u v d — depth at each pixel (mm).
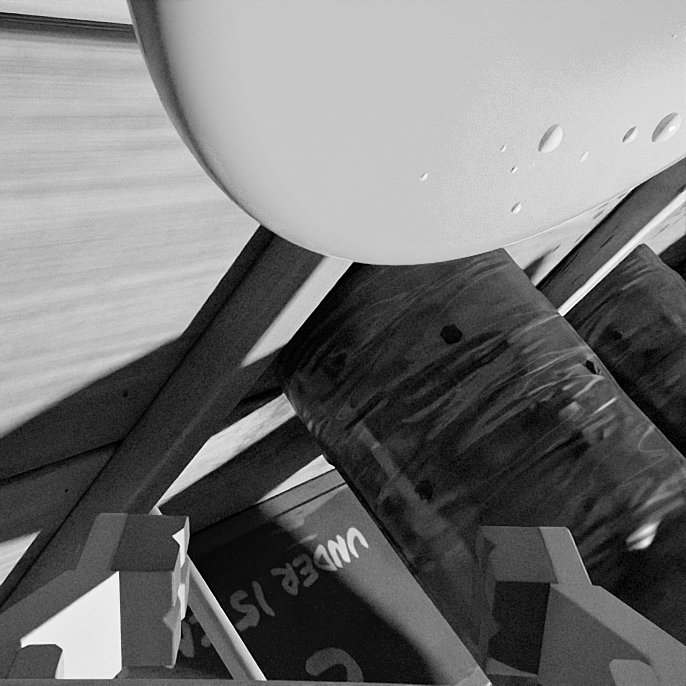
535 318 297
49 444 271
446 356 284
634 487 273
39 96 158
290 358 309
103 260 210
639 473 277
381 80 76
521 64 93
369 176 85
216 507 441
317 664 442
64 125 167
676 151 135
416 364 285
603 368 303
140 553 155
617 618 145
